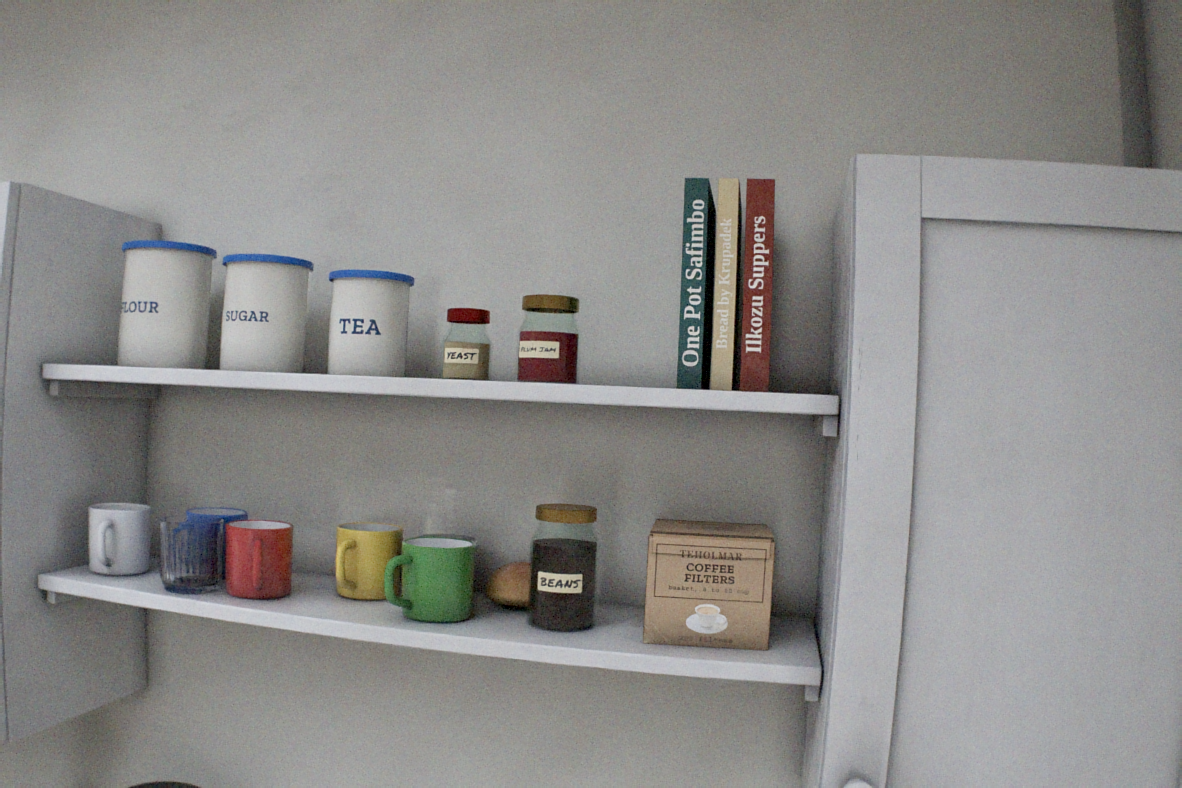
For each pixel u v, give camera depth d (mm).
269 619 1029
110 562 1125
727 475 1169
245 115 1319
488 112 1242
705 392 936
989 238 815
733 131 1176
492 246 1237
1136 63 1071
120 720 1346
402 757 1249
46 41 1407
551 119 1224
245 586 1078
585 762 1197
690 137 1187
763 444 1161
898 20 1135
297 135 1300
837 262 1048
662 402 945
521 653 969
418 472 1251
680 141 1189
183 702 1322
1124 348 788
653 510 1187
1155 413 781
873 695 820
